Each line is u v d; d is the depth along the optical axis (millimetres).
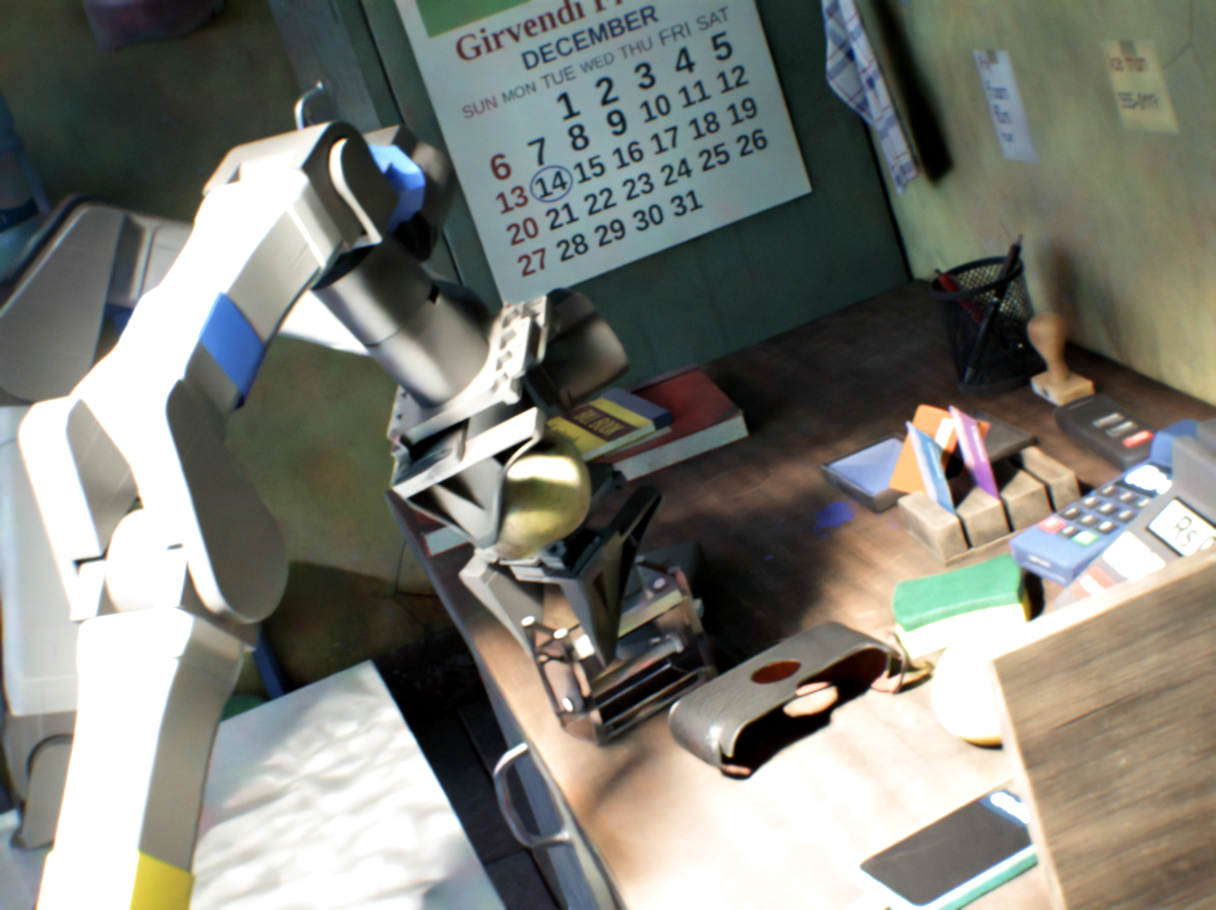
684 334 2291
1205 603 1030
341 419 3460
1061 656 1018
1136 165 1711
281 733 1620
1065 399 1816
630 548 1501
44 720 1374
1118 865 1053
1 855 1580
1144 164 1697
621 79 2206
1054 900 1060
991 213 2048
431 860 1358
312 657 3541
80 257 1313
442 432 1318
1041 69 1813
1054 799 1035
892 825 1300
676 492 1942
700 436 2009
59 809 1380
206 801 1551
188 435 1048
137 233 1333
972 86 1972
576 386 1451
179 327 1096
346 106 2417
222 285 1124
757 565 1730
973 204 2084
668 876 1330
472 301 1410
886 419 1940
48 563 1365
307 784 1522
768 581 1694
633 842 1383
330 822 1454
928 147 2142
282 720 1643
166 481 1043
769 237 2288
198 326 1099
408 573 3546
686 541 1826
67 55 3233
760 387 2137
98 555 1082
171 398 1041
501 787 1928
